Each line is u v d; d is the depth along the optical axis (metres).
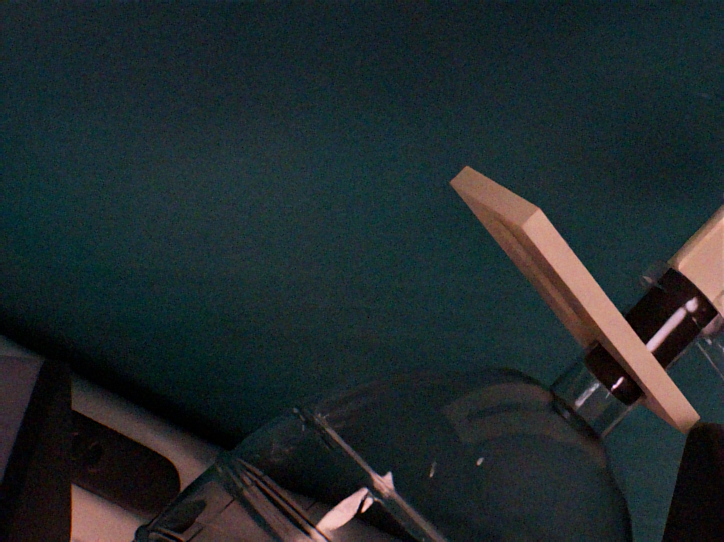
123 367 0.229
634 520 0.230
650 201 0.178
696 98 0.165
